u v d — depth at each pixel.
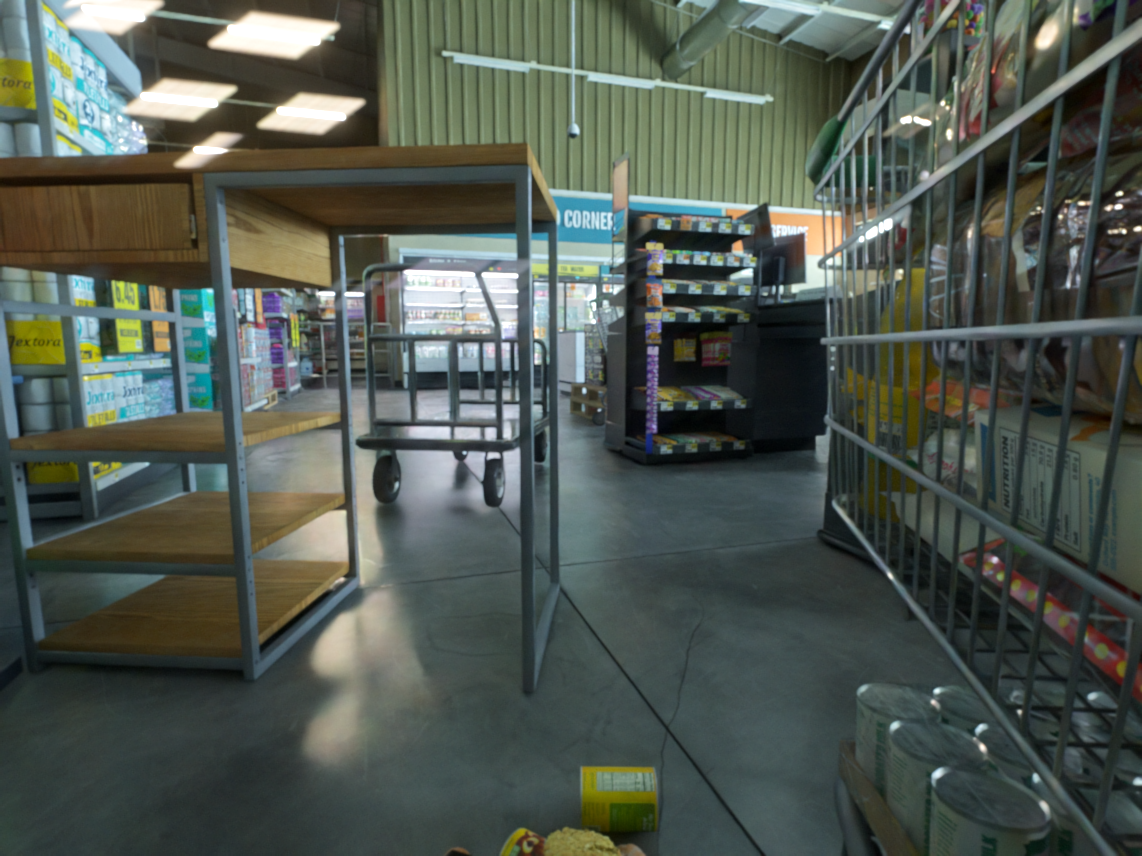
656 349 3.214
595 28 10.194
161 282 1.429
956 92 0.341
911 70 0.400
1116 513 0.239
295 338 8.109
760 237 3.485
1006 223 0.296
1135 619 0.216
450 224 1.514
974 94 0.328
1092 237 0.239
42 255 1.108
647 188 10.830
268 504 1.534
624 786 0.808
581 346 7.597
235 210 1.160
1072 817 0.259
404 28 9.333
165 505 1.527
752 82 11.137
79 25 2.477
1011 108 0.302
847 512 0.583
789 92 11.417
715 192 11.231
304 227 1.414
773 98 11.329
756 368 3.635
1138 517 0.227
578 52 10.162
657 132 10.751
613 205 5.227
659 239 3.532
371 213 1.400
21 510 1.192
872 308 1.817
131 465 2.670
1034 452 0.289
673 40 10.621
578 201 10.398
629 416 3.607
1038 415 0.311
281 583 1.520
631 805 0.795
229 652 1.196
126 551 1.184
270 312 7.451
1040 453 0.284
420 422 2.428
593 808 0.795
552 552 1.610
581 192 10.433
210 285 1.501
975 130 0.330
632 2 10.322
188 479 1.661
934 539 0.392
